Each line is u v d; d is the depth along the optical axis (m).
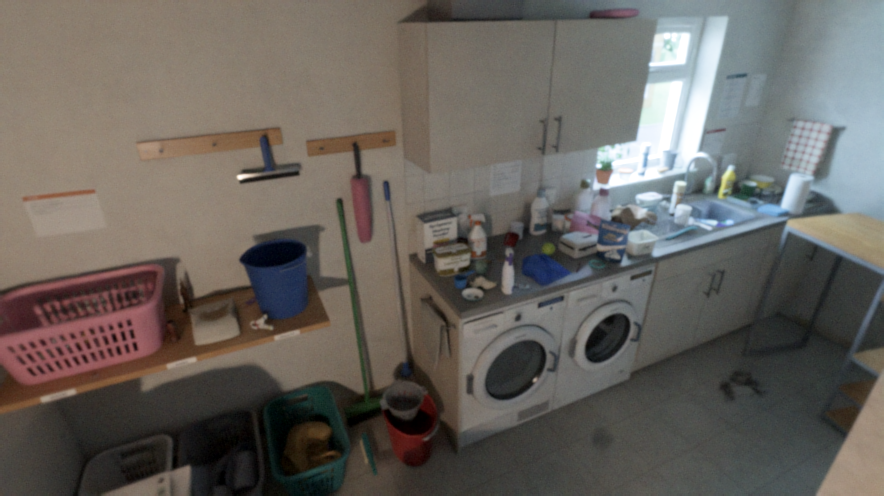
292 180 2.062
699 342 3.126
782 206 2.920
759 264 2.925
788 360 2.977
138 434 2.231
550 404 2.588
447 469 2.305
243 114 1.872
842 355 3.008
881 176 2.746
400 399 2.473
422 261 2.400
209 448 2.342
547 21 1.930
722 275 2.710
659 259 2.418
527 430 2.515
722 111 3.095
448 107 1.895
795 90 3.073
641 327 2.515
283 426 2.478
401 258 2.473
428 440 2.250
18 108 1.567
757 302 3.117
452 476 2.269
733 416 2.570
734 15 2.799
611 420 2.565
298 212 2.132
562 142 2.218
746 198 3.033
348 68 1.974
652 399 2.699
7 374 1.683
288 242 2.024
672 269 2.539
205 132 1.840
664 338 2.790
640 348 2.719
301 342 2.416
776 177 3.292
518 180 2.588
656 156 3.265
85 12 1.543
